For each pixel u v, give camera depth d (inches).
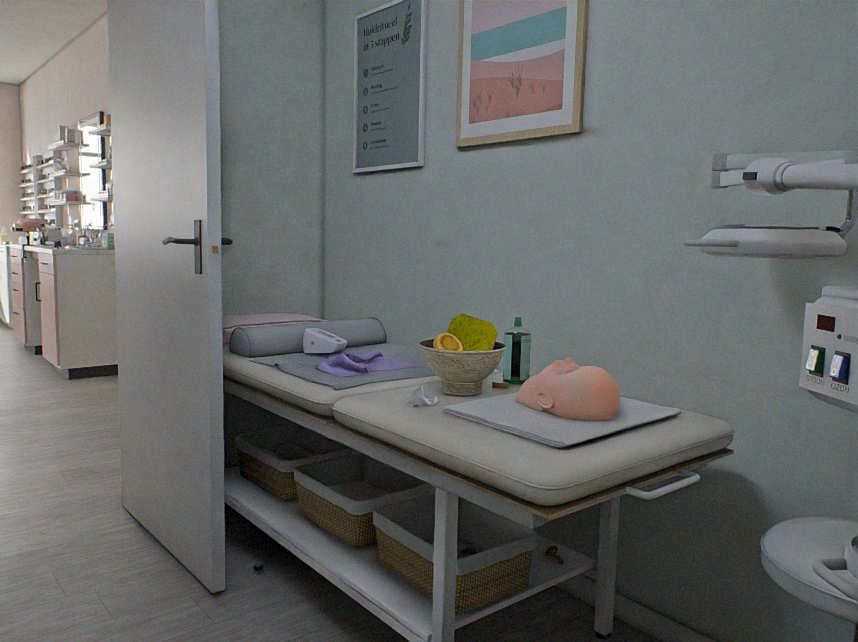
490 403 62.43
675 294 69.71
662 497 72.16
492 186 88.71
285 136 114.94
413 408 62.79
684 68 67.60
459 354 65.37
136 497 98.76
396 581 68.59
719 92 65.04
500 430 56.08
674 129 68.78
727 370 65.96
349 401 66.13
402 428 58.63
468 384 67.86
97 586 81.13
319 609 77.28
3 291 282.03
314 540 77.32
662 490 51.98
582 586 80.43
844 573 43.67
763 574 64.38
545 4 79.45
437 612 57.65
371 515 75.42
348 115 113.17
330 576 71.43
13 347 239.89
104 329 195.21
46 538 93.33
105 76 202.88
